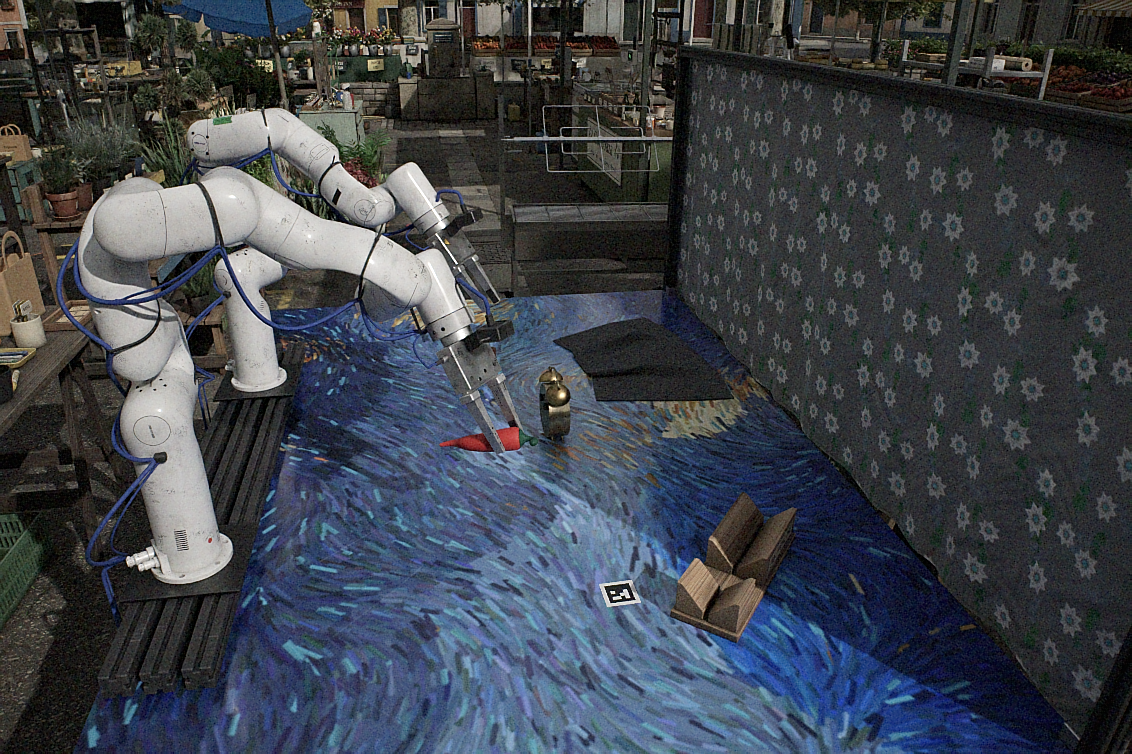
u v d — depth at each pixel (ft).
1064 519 3.381
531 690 3.553
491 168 28.808
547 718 3.411
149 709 3.410
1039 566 3.554
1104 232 3.087
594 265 18.178
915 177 4.283
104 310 3.368
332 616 3.970
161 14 15.313
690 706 3.475
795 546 4.522
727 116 6.803
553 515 4.785
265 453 5.150
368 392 6.269
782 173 5.811
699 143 7.486
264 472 4.941
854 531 4.653
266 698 3.485
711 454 5.449
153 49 15.778
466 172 28.137
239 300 5.649
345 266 3.531
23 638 7.333
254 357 5.861
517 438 4.113
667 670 3.667
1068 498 3.354
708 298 7.554
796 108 5.540
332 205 5.094
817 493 5.018
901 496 4.653
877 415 4.824
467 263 5.426
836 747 3.274
